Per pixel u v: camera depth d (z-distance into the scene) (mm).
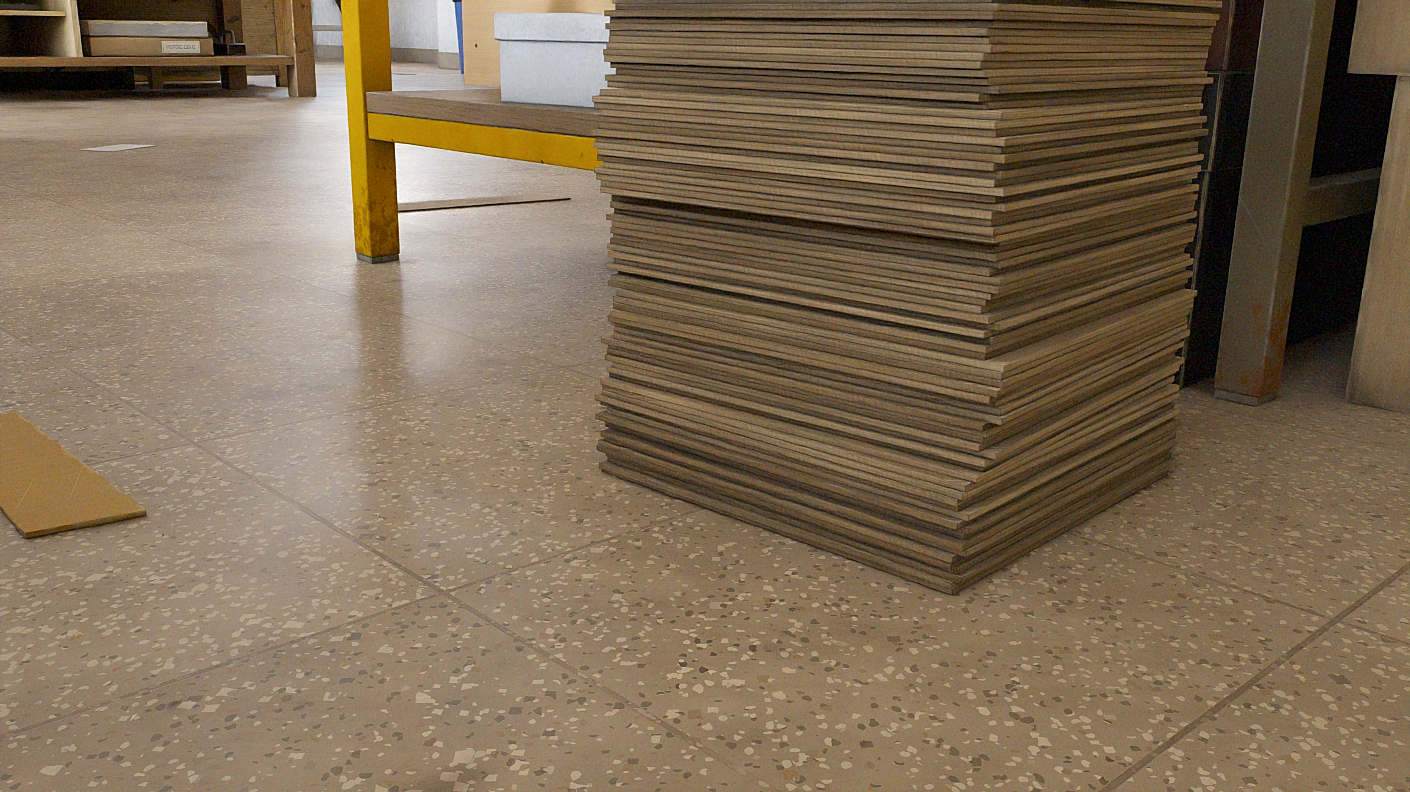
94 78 4354
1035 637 480
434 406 759
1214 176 789
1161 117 583
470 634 475
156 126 2737
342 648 463
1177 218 623
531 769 389
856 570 537
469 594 509
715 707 427
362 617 487
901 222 498
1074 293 546
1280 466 677
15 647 460
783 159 529
